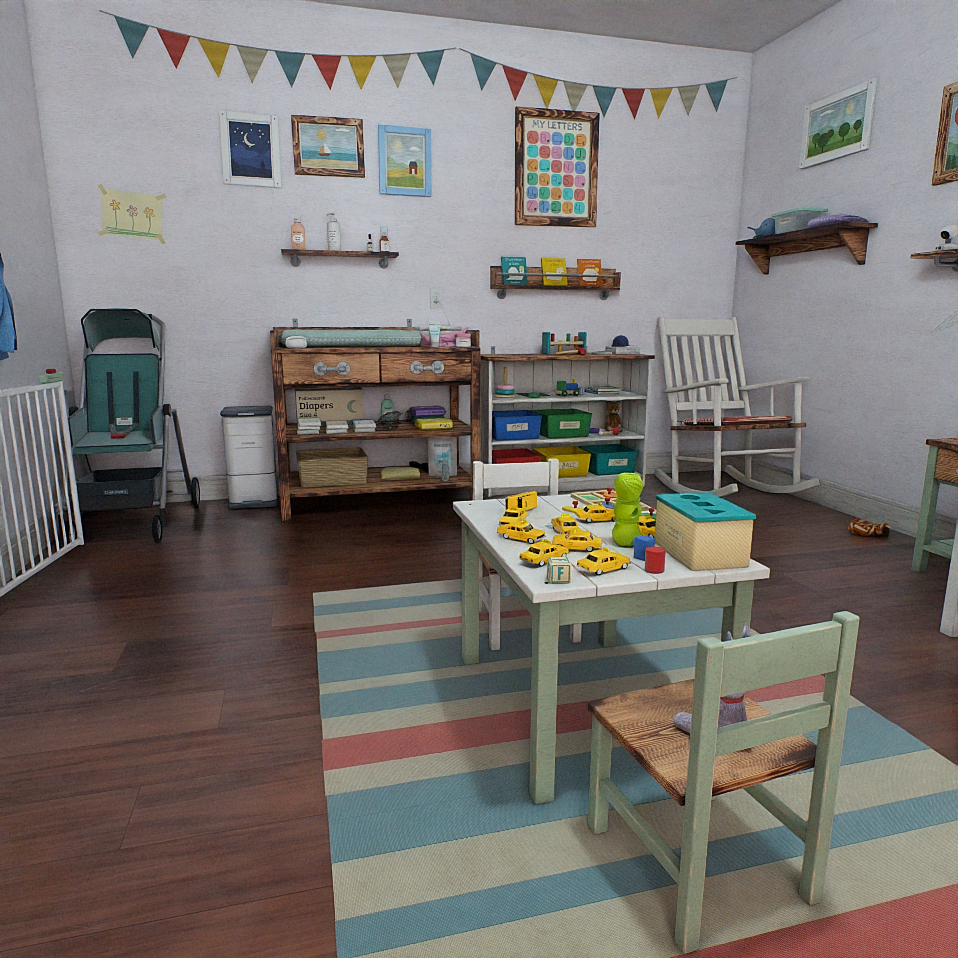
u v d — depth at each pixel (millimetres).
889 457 3354
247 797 1449
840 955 1085
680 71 4072
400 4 3533
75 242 3466
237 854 1293
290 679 1929
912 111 3127
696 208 4280
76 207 3435
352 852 1294
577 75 3925
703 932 1125
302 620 2312
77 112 3353
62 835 1341
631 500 1525
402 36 3650
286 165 3638
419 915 1157
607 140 4047
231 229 3635
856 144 3419
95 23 3296
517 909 1169
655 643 2143
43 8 3233
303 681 1918
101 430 3333
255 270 3708
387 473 3741
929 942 1108
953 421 3014
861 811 1405
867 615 2359
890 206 3269
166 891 1209
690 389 3939
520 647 2115
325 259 3787
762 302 4199
